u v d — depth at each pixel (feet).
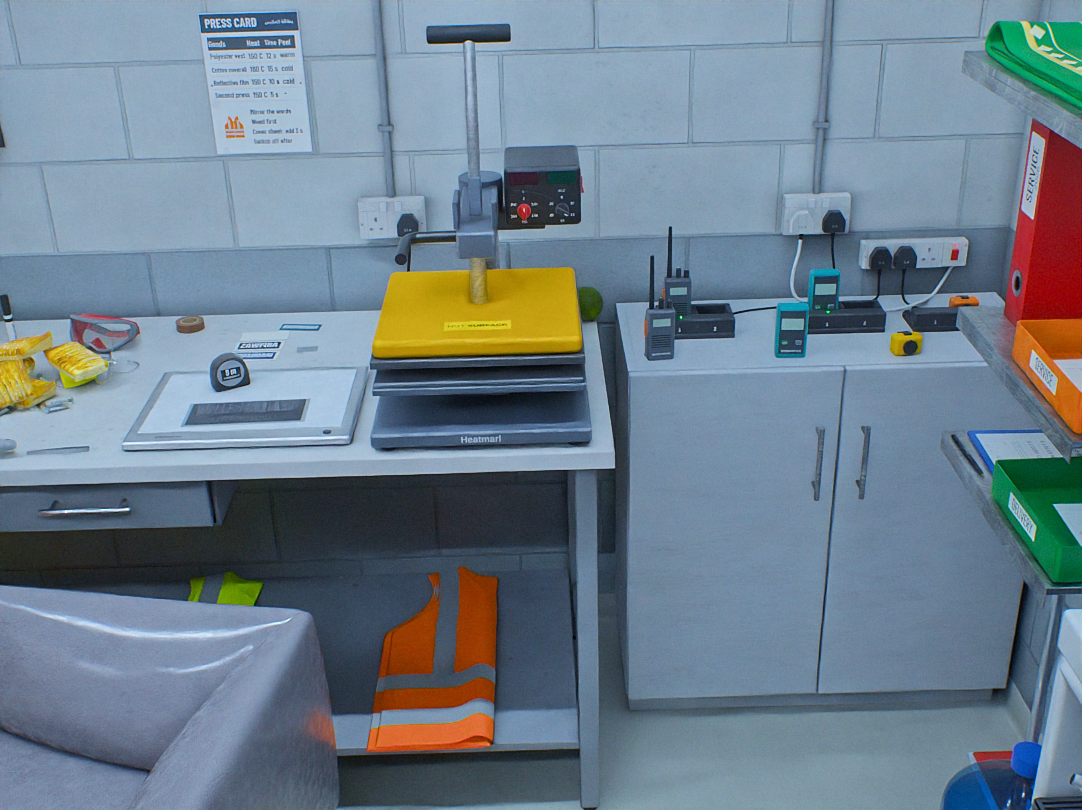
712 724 9.689
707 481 8.788
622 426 9.222
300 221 9.354
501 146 9.128
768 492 8.833
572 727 8.740
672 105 9.015
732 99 9.003
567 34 8.790
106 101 8.950
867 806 8.872
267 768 6.397
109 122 9.015
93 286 9.555
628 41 8.816
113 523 7.831
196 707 6.908
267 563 10.656
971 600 9.256
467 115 7.475
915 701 9.864
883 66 8.915
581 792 8.810
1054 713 5.773
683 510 8.888
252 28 8.733
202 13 8.687
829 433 8.636
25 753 7.275
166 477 7.485
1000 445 6.959
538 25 8.761
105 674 6.999
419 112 9.013
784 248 9.496
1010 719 9.641
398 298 7.859
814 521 8.942
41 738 7.310
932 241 9.394
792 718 9.727
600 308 9.224
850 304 9.096
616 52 8.848
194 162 9.150
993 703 9.824
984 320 6.640
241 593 10.144
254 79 8.885
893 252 9.411
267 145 9.091
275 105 8.967
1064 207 6.199
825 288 8.924
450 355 7.281
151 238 9.396
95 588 10.442
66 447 7.633
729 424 8.596
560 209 8.023
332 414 7.835
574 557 10.326
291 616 7.035
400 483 10.336
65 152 9.105
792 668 9.504
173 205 9.287
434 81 8.919
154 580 10.715
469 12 8.717
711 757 9.360
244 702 6.357
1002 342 6.376
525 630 9.764
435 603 10.050
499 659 9.446
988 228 9.449
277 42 8.777
